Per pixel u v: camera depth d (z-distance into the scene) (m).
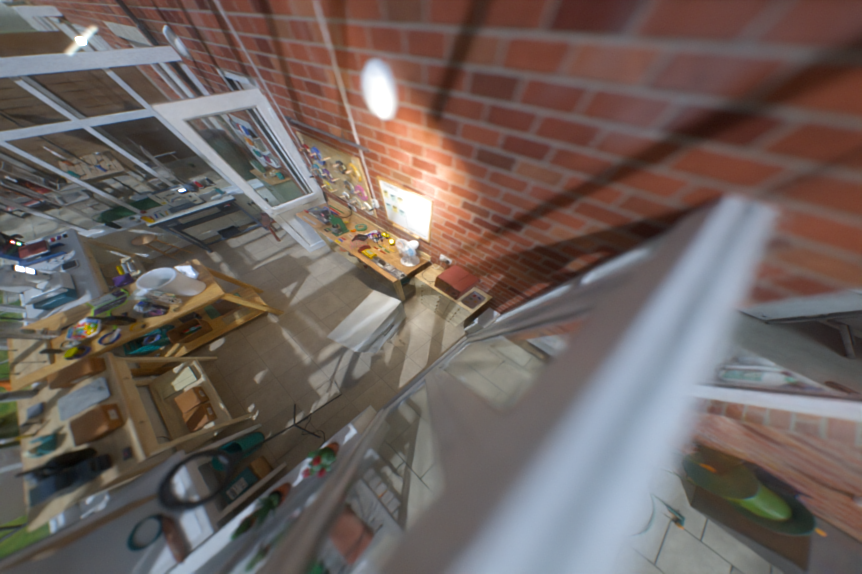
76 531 0.935
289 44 1.001
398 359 2.229
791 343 2.332
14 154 3.425
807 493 1.149
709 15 0.353
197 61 1.834
